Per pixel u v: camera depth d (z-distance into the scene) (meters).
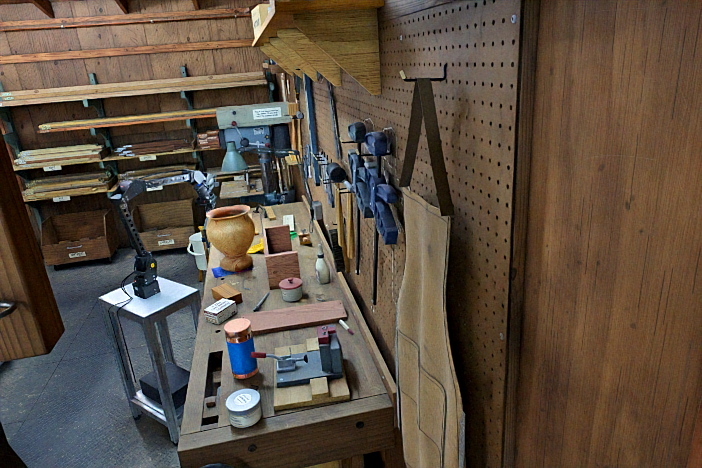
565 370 0.607
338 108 1.742
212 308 1.884
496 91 0.629
